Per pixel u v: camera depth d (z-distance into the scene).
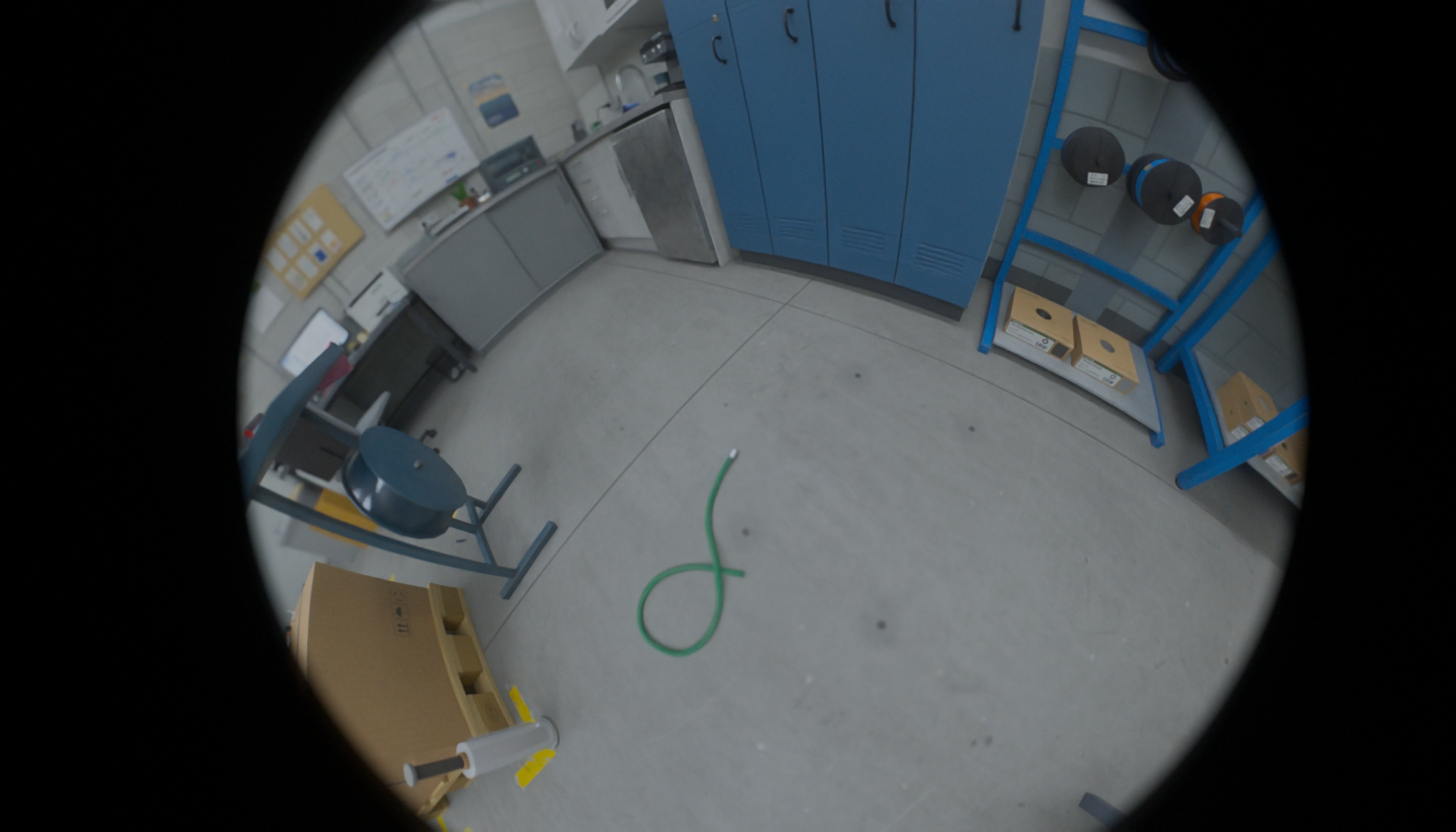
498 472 0.931
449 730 0.240
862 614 0.536
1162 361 0.625
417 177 0.831
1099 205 0.541
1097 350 0.643
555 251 1.730
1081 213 0.612
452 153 0.941
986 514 0.595
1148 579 0.357
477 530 0.648
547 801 0.269
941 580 0.540
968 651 0.437
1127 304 0.674
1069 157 0.450
